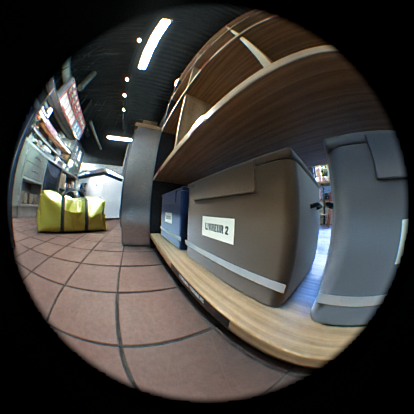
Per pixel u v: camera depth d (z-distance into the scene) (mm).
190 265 322
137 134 727
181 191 482
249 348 102
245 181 205
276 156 158
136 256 544
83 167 3514
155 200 764
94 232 806
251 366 55
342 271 65
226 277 229
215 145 330
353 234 64
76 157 1941
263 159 178
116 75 1453
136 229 723
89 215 759
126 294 239
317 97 93
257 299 156
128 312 172
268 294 142
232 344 122
